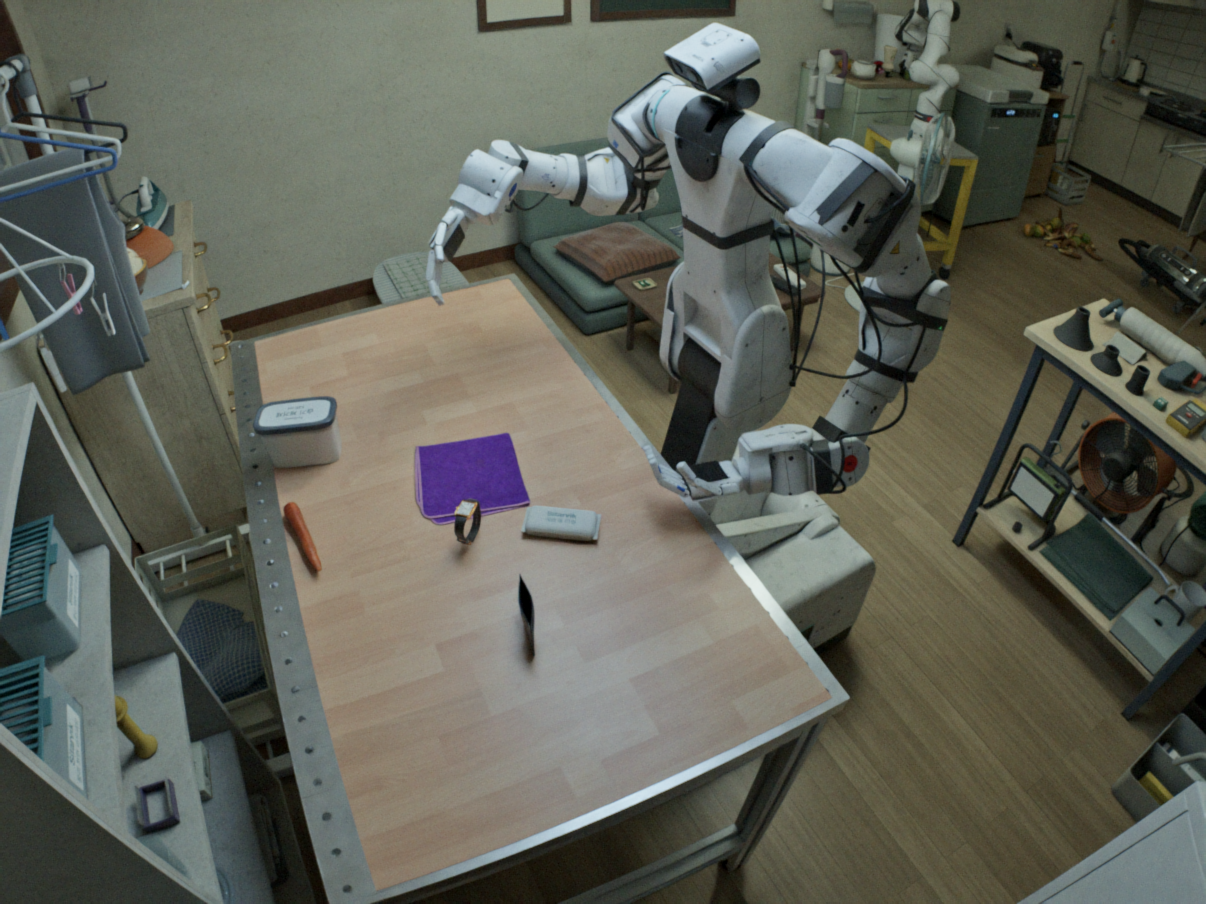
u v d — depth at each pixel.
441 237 1.206
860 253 0.965
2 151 1.877
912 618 1.952
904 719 1.715
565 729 0.925
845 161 0.884
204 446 2.004
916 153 2.730
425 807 0.839
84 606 0.843
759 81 3.527
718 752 0.897
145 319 1.549
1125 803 1.446
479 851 0.798
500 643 1.026
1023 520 1.981
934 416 2.637
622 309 3.010
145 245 1.845
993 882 1.366
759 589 1.098
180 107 2.410
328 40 2.532
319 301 3.206
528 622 1.049
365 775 0.867
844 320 3.143
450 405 1.435
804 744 1.047
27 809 0.507
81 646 0.795
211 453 2.029
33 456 0.802
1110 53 4.613
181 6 2.178
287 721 0.920
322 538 1.171
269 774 1.432
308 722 0.921
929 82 2.924
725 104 0.995
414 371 1.523
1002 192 3.948
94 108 2.237
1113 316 1.735
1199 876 0.592
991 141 3.630
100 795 0.651
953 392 2.754
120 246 1.401
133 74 2.240
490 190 1.285
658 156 1.317
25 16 1.918
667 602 1.081
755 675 0.984
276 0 2.337
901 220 0.931
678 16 3.114
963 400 2.716
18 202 1.190
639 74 3.228
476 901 1.400
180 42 2.259
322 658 0.999
